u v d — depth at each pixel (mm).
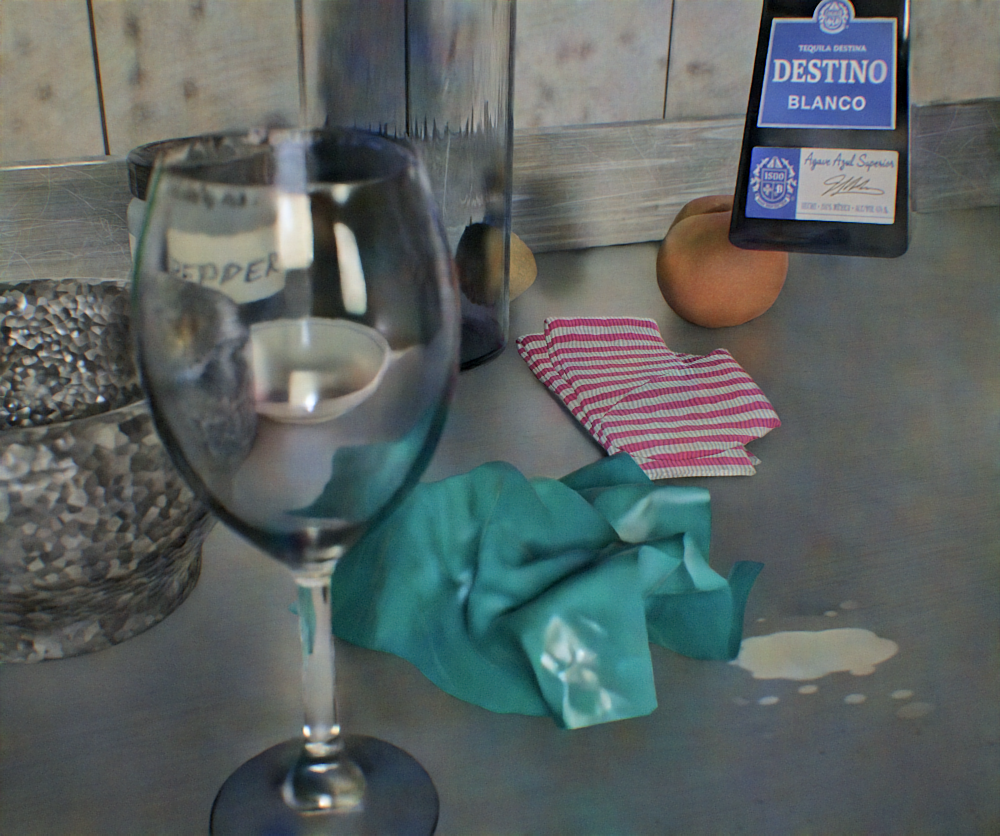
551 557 437
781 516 557
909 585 508
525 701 428
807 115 533
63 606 428
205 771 400
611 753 412
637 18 870
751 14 901
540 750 413
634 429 606
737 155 917
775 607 492
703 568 419
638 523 487
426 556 449
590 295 814
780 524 550
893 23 511
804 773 405
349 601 469
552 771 404
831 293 828
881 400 673
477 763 406
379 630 435
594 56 870
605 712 407
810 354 730
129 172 657
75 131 767
